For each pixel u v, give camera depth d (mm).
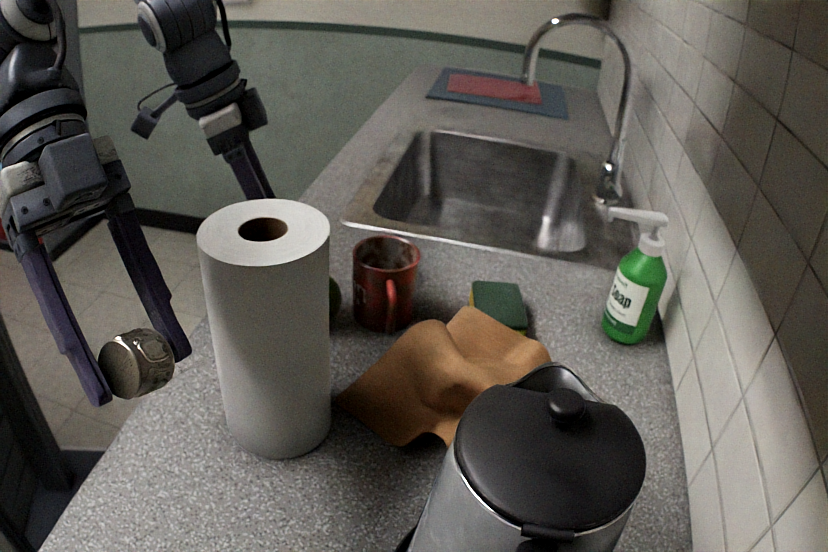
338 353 703
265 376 497
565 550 286
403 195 1264
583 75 1857
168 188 2546
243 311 457
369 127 1340
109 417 1711
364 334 734
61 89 294
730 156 584
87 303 2182
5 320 2043
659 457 581
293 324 475
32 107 279
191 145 2391
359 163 1163
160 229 2684
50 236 2349
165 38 476
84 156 291
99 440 1628
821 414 318
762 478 384
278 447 554
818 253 362
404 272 690
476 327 696
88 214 337
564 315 788
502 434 323
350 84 2087
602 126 1502
